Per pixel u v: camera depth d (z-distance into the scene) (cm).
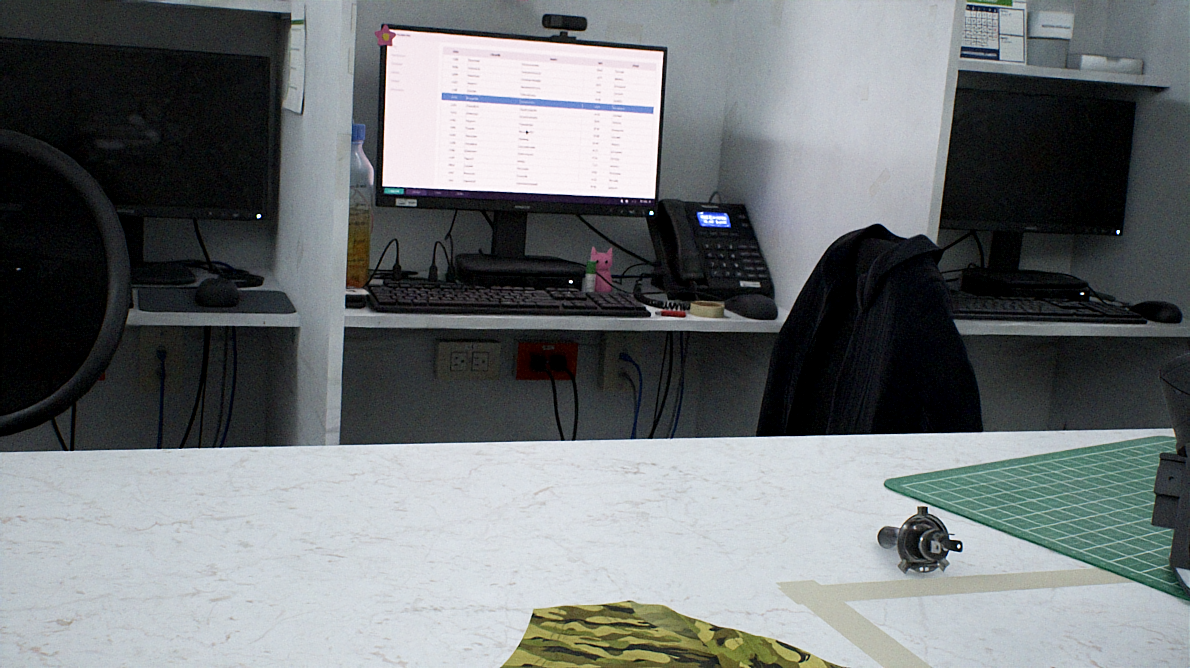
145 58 215.6
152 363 233.9
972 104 259.5
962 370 169.9
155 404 239.6
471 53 227.0
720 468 120.4
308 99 192.4
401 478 110.6
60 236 174.7
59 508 97.6
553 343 256.3
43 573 85.5
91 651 75.1
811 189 228.4
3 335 172.2
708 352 268.1
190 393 241.1
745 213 250.4
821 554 99.9
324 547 93.7
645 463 120.2
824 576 95.3
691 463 121.3
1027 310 245.1
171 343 234.2
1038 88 282.7
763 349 245.1
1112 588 97.2
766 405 205.7
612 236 259.9
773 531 104.3
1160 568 101.6
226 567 88.8
